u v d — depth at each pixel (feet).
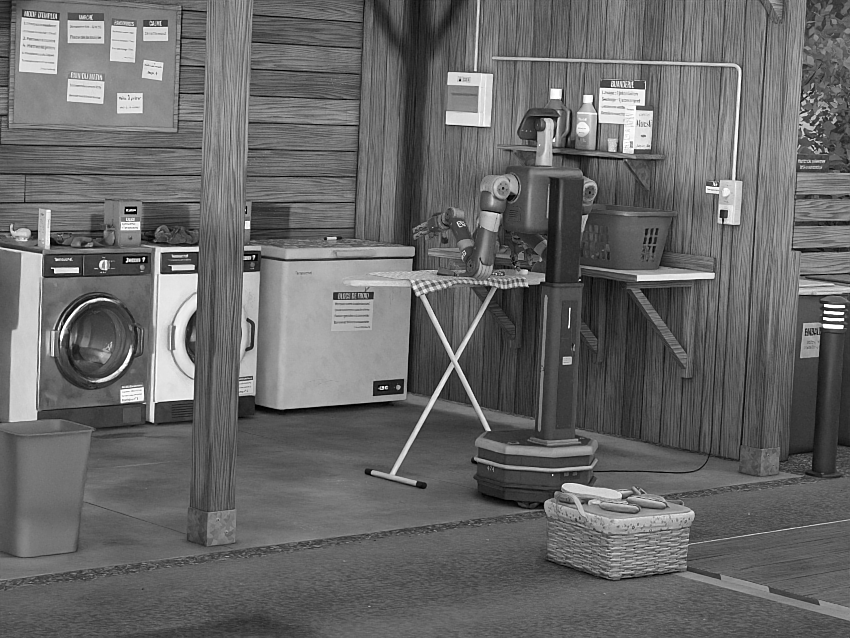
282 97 38.178
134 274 34.089
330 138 38.936
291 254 36.006
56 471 24.971
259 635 22.010
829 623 23.620
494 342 36.858
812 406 35.001
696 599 24.468
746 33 32.493
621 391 34.677
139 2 36.002
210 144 25.650
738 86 32.576
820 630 23.287
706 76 33.114
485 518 28.538
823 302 32.718
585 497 26.266
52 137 35.192
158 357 34.564
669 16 33.634
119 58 35.811
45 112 35.010
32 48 34.726
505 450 29.117
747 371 32.707
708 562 26.475
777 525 28.962
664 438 34.021
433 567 25.488
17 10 34.477
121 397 34.183
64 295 33.302
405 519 28.149
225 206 25.624
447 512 28.739
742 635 22.916
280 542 26.402
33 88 34.819
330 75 38.785
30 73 34.753
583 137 34.504
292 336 36.223
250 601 23.423
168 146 36.682
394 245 37.732
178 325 34.597
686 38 33.390
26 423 25.546
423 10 37.916
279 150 38.235
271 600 23.512
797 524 29.093
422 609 23.417
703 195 33.243
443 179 37.709
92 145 35.703
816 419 32.961
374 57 38.951
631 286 32.408
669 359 33.884
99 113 35.676
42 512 24.945
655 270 33.012
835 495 31.383
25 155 34.908
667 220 33.031
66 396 33.521
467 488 30.528
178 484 29.841
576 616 23.418
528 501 29.213
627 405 34.591
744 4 32.504
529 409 36.275
